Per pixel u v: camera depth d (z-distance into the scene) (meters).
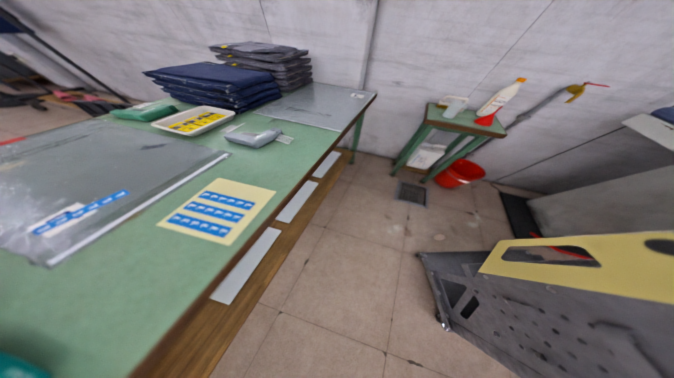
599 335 0.265
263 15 0.786
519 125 0.908
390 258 0.893
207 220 0.280
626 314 0.258
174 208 0.292
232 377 0.568
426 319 0.722
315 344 0.640
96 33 1.187
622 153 0.885
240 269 0.624
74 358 0.167
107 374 0.162
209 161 0.382
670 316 0.223
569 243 0.320
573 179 1.138
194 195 0.314
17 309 0.188
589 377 0.293
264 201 0.317
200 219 0.280
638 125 0.623
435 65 0.768
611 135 0.821
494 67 0.713
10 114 1.520
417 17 0.642
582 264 0.636
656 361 0.233
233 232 0.270
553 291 0.339
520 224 1.101
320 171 1.042
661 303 0.229
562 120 0.824
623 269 0.260
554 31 0.576
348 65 0.797
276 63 0.642
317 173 1.027
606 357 0.275
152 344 0.178
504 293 0.441
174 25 0.961
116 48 1.266
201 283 0.219
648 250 0.239
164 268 0.227
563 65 0.646
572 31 0.565
